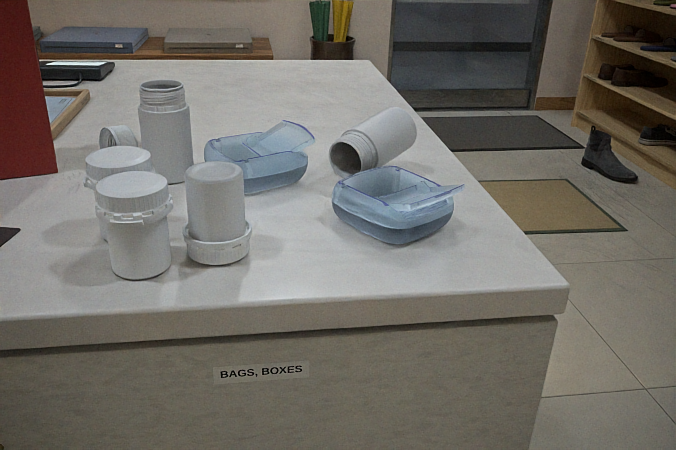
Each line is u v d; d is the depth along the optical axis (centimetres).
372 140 61.7
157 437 50.1
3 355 44.9
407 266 51.1
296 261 51.2
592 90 335.9
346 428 52.8
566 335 170.5
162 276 48.5
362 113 90.0
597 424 140.6
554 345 166.3
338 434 53.0
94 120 82.9
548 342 51.9
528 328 50.9
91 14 311.7
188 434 50.4
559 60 360.3
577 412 143.8
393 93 100.7
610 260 209.2
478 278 49.8
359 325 48.0
